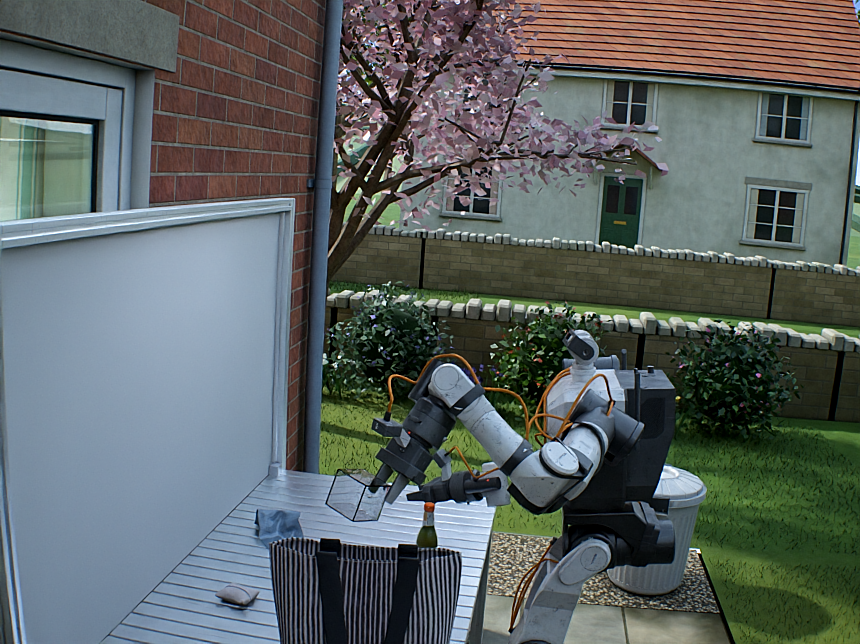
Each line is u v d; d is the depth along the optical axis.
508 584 3.861
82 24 1.570
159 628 1.907
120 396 1.865
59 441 1.616
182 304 2.162
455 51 4.903
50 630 1.596
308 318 3.473
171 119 2.054
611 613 3.625
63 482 1.638
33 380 1.511
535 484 1.572
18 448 1.472
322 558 1.610
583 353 1.983
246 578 2.208
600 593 3.814
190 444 2.283
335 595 1.618
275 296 2.910
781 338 7.007
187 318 2.201
